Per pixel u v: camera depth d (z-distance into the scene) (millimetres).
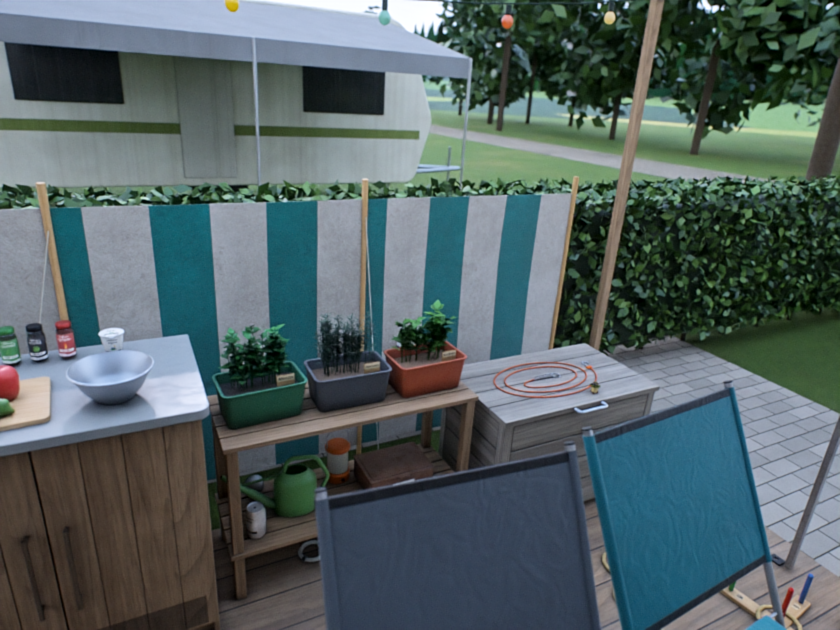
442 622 1084
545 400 2264
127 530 1549
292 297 2331
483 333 2848
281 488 2033
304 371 2472
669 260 3730
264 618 1908
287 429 1860
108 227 1934
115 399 1466
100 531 1515
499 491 1157
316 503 1030
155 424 1452
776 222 4001
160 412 1472
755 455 2992
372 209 2352
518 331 2953
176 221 2020
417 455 2323
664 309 3761
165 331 2151
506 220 2686
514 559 1150
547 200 2747
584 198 3156
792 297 4428
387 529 1070
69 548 1454
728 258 3953
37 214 1831
